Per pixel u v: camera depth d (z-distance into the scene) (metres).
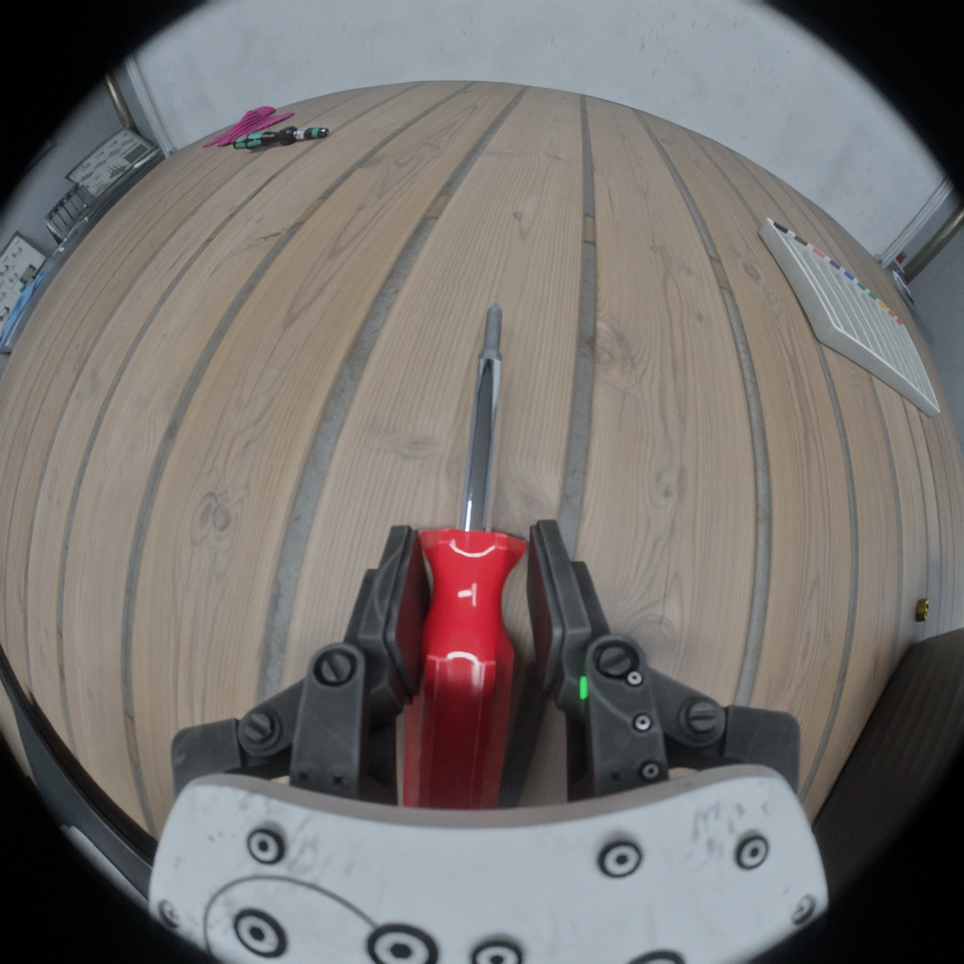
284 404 0.129
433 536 0.095
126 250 0.186
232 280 0.153
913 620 0.103
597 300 0.151
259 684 0.097
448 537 0.089
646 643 0.108
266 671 0.099
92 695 0.076
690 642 0.108
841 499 0.128
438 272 0.152
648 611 0.111
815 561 0.117
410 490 0.121
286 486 0.119
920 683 0.056
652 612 0.111
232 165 0.226
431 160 0.196
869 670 0.096
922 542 0.122
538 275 0.154
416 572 0.088
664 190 0.203
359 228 0.165
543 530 0.088
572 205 0.179
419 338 0.140
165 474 0.118
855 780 0.056
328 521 0.116
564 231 0.168
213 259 0.162
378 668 0.061
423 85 0.319
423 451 0.125
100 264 0.187
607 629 0.068
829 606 0.110
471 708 0.077
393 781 0.052
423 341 0.139
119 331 0.145
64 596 0.090
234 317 0.144
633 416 0.133
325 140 0.225
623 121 0.279
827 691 0.096
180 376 0.133
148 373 0.134
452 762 0.072
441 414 0.130
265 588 0.108
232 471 0.120
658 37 0.162
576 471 0.125
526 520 0.119
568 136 0.230
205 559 0.109
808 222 0.256
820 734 0.088
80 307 0.163
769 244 0.190
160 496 0.115
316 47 0.217
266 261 0.157
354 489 0.120
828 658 0.102
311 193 0.182
